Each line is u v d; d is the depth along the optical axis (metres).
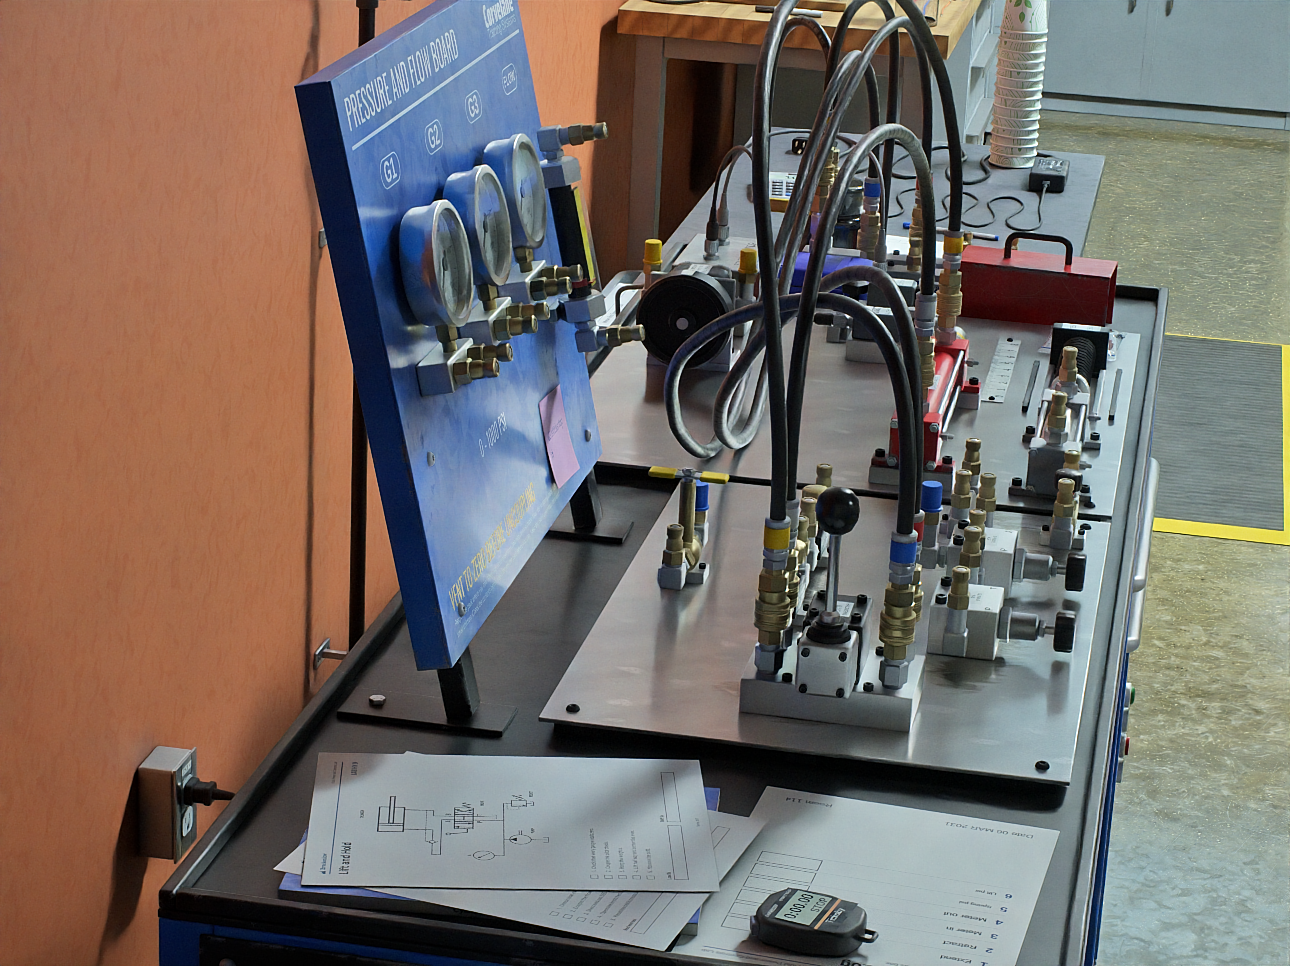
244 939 1.971
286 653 3.885
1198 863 4.246
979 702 2.335
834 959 1.954
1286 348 6.792
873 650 2.352
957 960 1.960
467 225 2.310
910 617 2.259
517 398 2.485
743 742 2.242
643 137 5.526
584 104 5.375
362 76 2.184
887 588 2.256
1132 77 9.189
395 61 2.264
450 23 2.416
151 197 3.200
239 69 3.445
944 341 3.050
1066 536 2.638
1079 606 2.545
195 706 3.535
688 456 2.881
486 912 1.973
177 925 1.978
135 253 3.170
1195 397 6.384
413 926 1.944
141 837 3.373
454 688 2.276
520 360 2.507
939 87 2.933
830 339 3.284
